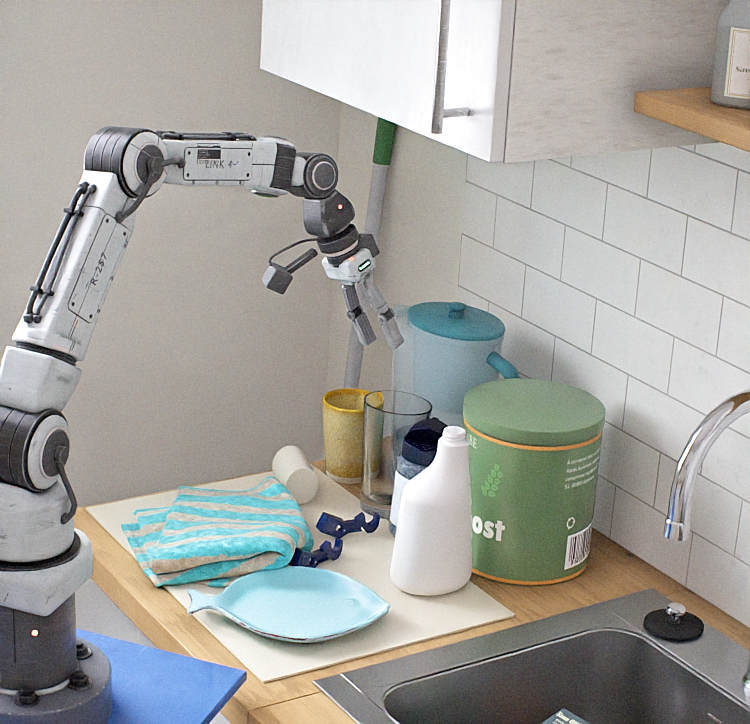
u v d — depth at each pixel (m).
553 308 2.345
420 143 2.571
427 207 2.580
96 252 1.699
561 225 2.305
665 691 2.039
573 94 1.879
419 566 2.108
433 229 2.575
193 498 2.327
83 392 2.664
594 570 2.225
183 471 2.807
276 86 2.670
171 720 1.783
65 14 2.449
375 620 2.032
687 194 2.090
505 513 2.148
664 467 2.198
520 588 2.171
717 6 1.948
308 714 1.877
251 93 2.651
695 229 2.087
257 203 2.720
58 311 1.671
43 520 1.667
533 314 2.384
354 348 2.707
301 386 2.876
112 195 1.706
